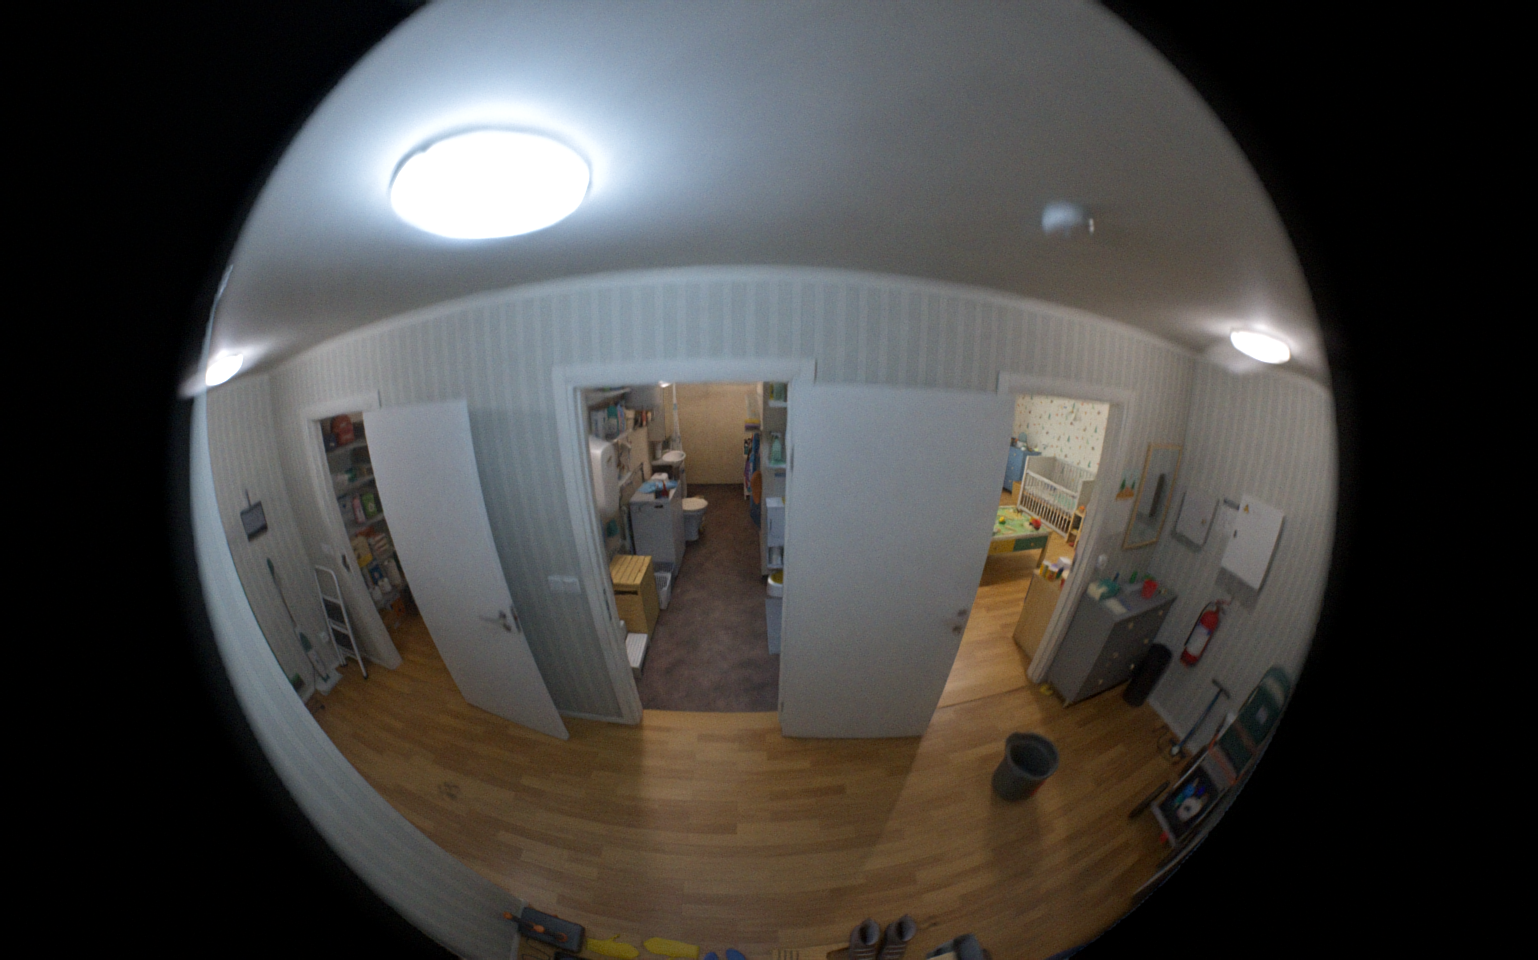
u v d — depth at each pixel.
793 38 0.221
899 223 0.749
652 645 2.733
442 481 1.319
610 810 1.411
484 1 0.080
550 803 1.369
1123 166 0.277
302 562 1.538
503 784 1.393
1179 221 0.323
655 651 2.671
